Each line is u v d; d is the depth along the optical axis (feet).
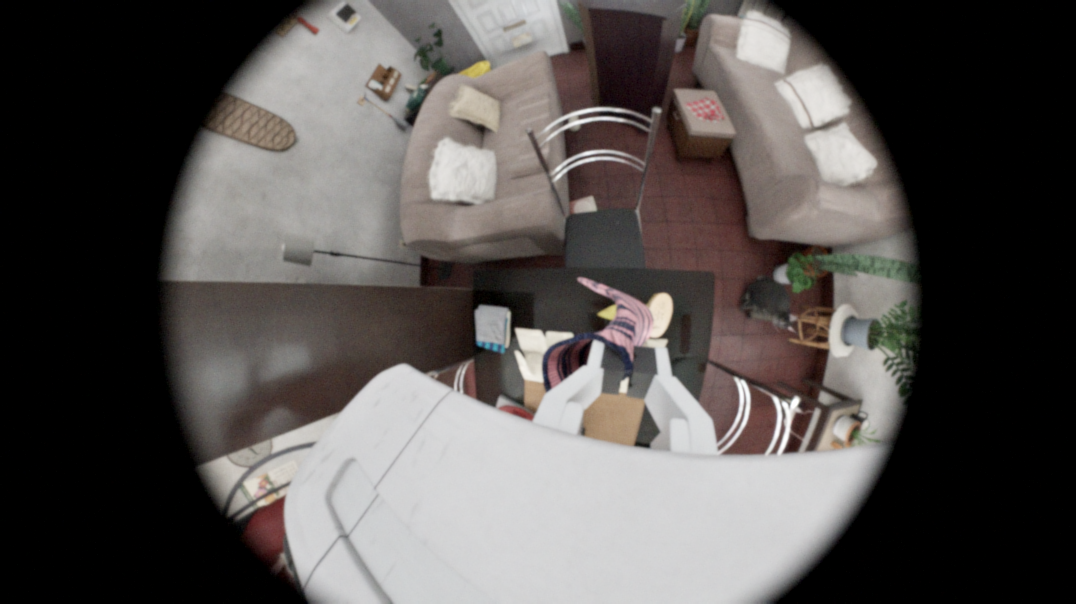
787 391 2.143
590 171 3.943
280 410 0.590
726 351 3.072
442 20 2.154
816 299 2.064
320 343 0.986
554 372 0.364
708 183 3.018
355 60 1.647
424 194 2.503
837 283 1.560
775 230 1.875
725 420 2.995
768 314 2.166
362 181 3.213
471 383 5.286
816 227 1.234
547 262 4.389
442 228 2.768
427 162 2.403
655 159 3.399
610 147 3.730
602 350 0.238
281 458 1.260
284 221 1.755
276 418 0.546
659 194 3.459
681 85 2.795
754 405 2.722
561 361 0.387
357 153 2.859
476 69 3.277
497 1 1.872
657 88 2.153
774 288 2.112
